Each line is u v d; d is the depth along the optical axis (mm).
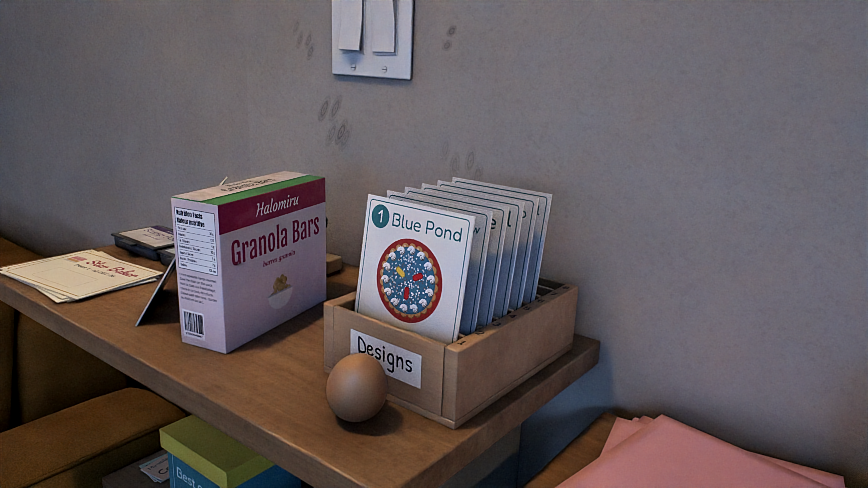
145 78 1007
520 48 611
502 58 625
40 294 681
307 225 642
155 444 1003
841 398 506
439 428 466
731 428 563
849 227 480
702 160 532
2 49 1292
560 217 621
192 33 912
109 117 1097
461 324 496
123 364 572
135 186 1092
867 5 448
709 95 519
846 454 512
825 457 522
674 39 527
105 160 1135
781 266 513
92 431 965
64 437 946
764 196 510
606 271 603
